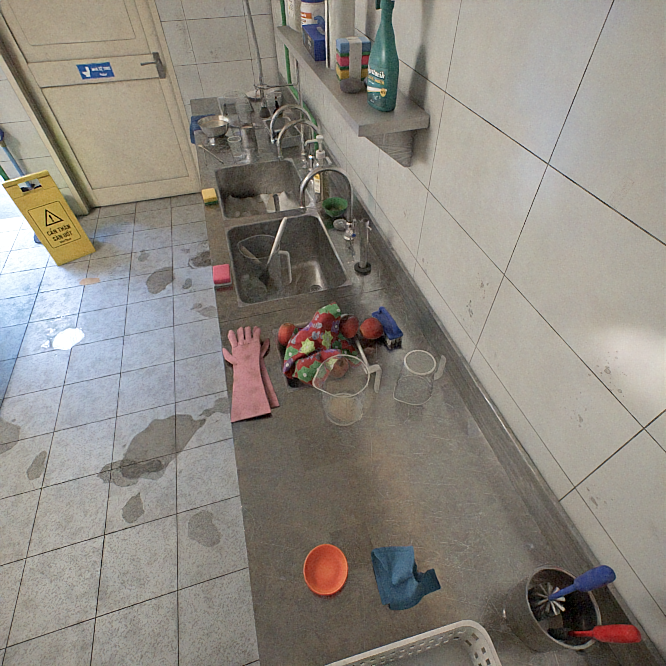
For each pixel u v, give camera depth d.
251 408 1.173
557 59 0.640
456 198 1.011
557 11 0.623
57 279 2.853
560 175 0.681
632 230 0.579
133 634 1.480
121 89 2.960
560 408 0.808
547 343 0.802
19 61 2.696
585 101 0.608
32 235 3.227
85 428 2.051
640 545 0.692
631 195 0.570
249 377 1.238
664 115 0.507
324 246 1.877
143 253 3.047
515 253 0.837
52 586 1.587
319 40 1.350
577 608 0.783
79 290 2.771
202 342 2.432
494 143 0.826
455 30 0.872
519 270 0.836
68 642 1.469
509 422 1.000
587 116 0.610
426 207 1.179
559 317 0.755
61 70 2.784
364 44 1.171
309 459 1.078
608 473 0.725
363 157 1.617
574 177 0.655
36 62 2.730
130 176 3.403
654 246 0.554
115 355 2.373
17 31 2.603
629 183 0.569
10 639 1.480
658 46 0.498
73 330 2.515
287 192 2.425
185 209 3.467
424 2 0.964
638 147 0.546
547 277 0.762
